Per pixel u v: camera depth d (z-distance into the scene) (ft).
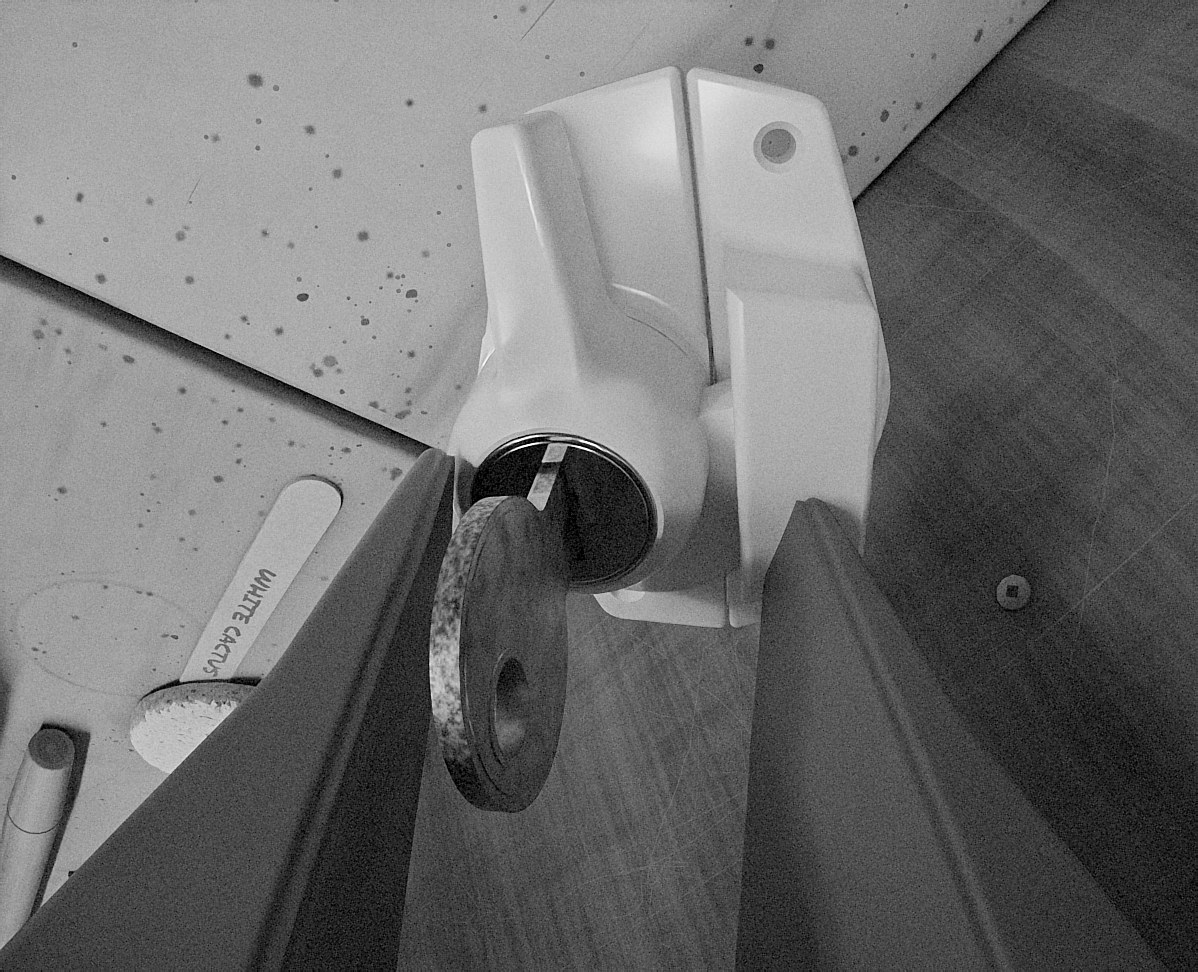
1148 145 0.375
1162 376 0.337
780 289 0.191
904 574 0.426
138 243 0.400
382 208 0.447
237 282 0.446
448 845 0.664
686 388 0.221
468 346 0.547
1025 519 0.378
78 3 0.290
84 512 0.513
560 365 0.191
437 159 0.435
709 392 0.231
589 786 0.557
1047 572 0.357
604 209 0.223
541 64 0.410
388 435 0.587
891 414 0.474
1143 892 0.258
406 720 0.170
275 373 0.506
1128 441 0.343
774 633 0.219
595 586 0.224
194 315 0.451
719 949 0.414
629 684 0.568
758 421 0.200
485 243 0.175
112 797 0.843
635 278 0.235
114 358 0.436
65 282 0.397
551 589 0.183
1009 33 0.470
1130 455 0.340
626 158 0.212
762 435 0.203
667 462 0.199
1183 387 0.326
